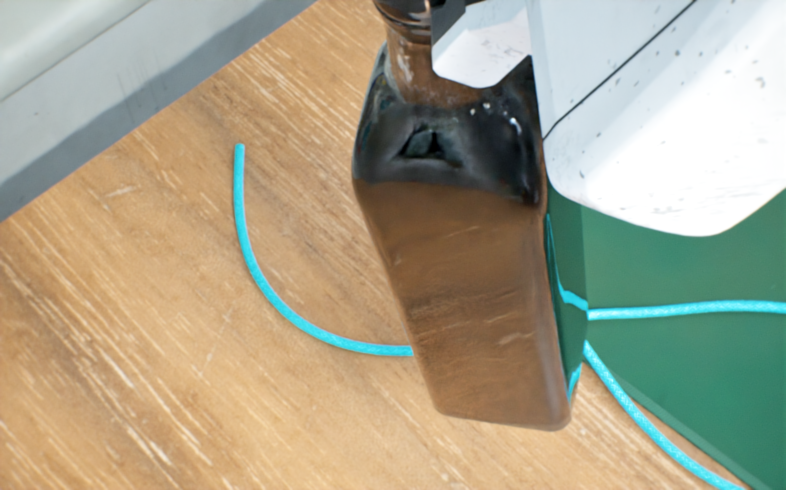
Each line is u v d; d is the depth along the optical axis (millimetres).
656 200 240
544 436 667
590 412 673
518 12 285
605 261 712
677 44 222
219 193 739
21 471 663
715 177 236
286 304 705
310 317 701
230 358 691
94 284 713
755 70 215
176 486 658
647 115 226
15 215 735
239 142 755
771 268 708
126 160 751
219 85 775
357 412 675
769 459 657
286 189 740
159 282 713
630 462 660
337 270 715
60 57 825
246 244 718
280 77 777
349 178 743
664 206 242
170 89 958
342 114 763
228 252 721
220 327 700
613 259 712
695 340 689
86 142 929
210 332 698
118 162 750
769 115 223
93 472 662
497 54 314
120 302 708
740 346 686
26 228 731
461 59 315
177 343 696
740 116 223
